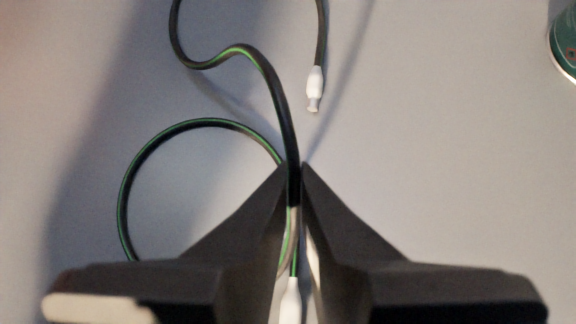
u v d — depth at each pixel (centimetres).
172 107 21.8
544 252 18.3
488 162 19.8
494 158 19.9
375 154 20.3
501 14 22.3
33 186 21.0
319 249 8.9
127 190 20.4
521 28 22.0
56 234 20.1
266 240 8.6
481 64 21.4
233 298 6.0
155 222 20.0
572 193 19.1
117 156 21.2
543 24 22.0
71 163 21.2
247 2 23.5
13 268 19.7
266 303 9.4
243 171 20.5
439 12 22.5
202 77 22.2
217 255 7.4
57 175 21.1
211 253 7.5
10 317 18.9
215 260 7.0
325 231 8.3
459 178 19.7
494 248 18.6
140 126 21.6
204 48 22.8
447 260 18.6
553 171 19.5
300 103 21.4
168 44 23.0
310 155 20.5
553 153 19.7
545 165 19.6
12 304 19.1
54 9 24.5
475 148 20.1
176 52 21.5
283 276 18.9
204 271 5.2
